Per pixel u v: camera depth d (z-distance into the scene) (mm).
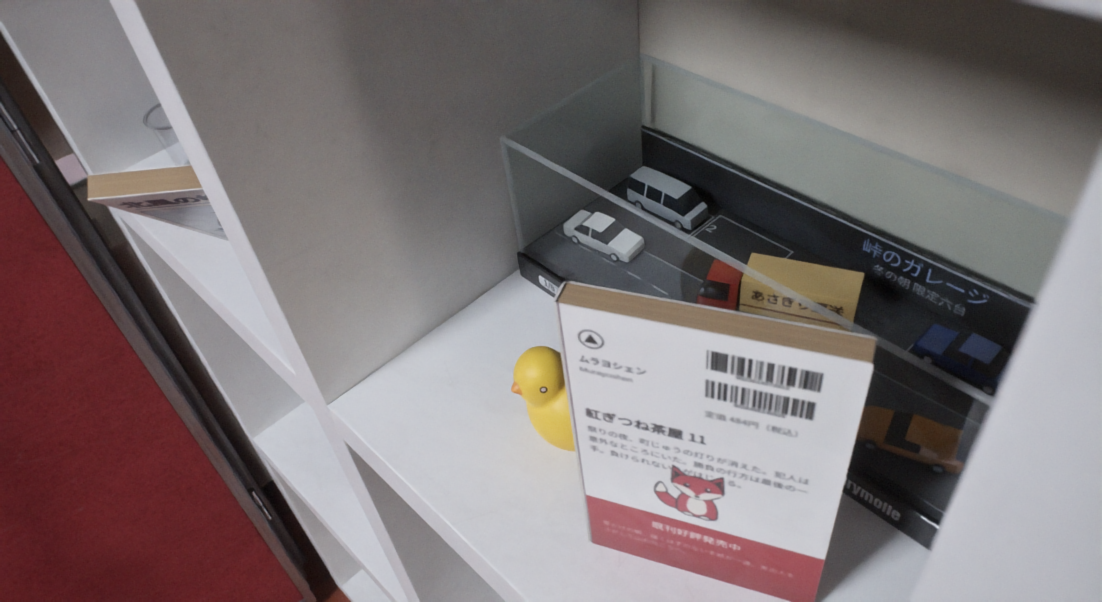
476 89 482
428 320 546
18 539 906
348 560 1244
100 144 720
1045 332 107
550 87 523
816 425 299
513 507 449
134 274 1077
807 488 327
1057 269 101
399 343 537
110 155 730
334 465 955
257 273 447
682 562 406
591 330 309
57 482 894
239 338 917
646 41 557
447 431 491
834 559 406
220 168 394
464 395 509
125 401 886
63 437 868
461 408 502
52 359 813
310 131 419
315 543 1174
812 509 336
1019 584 137
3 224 720
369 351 521
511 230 561
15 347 786
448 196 506
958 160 435
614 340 309
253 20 372
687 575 410
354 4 403
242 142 396
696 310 296
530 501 450
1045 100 386
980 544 139
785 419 303
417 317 537
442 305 549
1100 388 106
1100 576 123
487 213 537
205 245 649
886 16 421
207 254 640
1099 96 367
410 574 674
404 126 458
